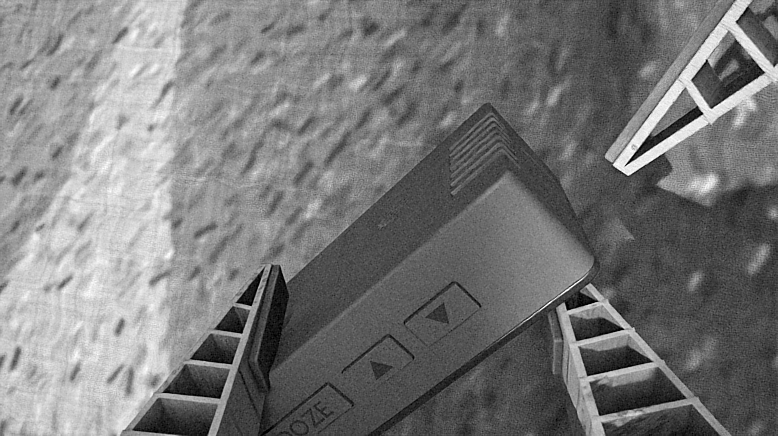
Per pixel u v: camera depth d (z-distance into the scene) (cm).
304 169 26.6
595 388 11.7
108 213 28.8
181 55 28.9
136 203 28.5
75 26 30.7
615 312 13.0
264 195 27.0
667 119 23.2
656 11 23.8
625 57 23.8
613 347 12.6
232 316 14.9
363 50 26.6
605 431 11.0
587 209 23.5
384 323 13.6
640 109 9.7
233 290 26.6
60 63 30.7
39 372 28.7
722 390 21.5
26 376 28.8
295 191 26.6
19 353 29.2
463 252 12.7
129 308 27.8
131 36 29.8
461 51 25.5
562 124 24.1
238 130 27.7
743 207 22.2
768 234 21.8
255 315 14.4
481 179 12.9
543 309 13.1
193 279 27.2
